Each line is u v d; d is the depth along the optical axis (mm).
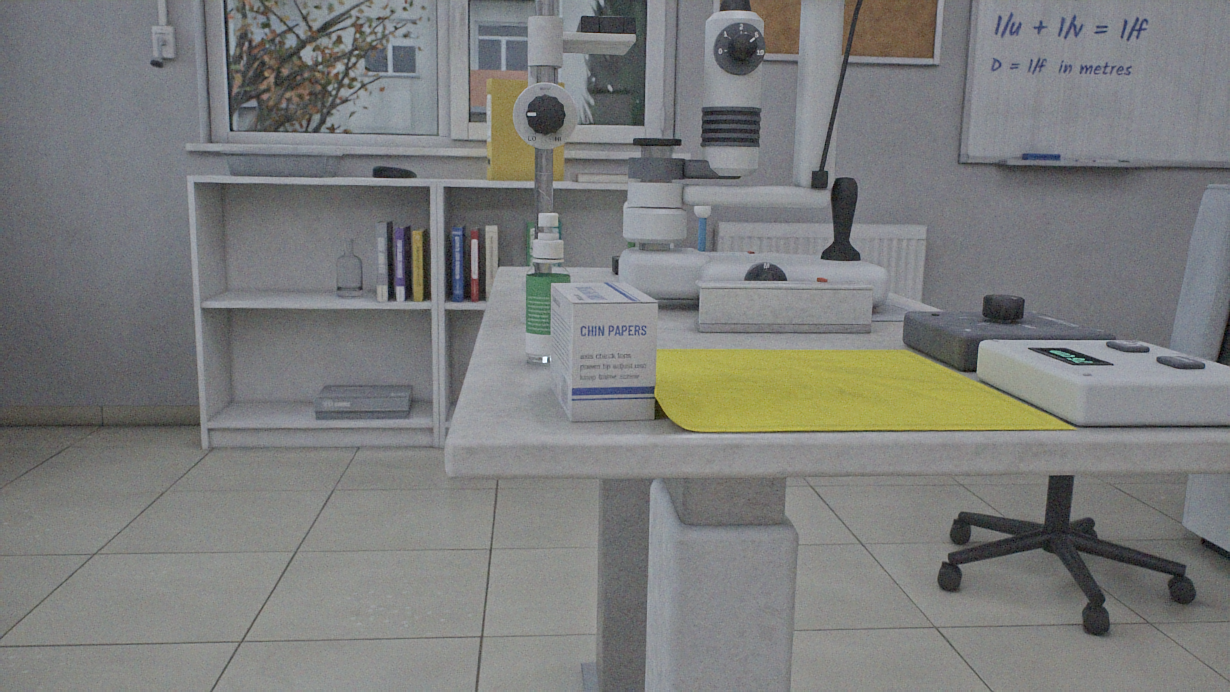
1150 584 2260
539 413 595
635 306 570
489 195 3387
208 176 3030
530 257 3193
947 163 3529
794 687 1778
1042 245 3611
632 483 1647
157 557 2306
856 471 563
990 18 3435
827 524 2607
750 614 990
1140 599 2178
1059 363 623
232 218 3330
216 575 2212
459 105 3435
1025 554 2425
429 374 3479
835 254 1069
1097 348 681
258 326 3401
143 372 3426
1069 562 2131
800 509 2719
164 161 3309
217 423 3166
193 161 3316
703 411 603
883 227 3449
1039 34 3458
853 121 3475
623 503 1652
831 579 2254
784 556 982
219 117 3398
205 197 3144
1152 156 3570
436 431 3229
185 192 3332
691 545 972
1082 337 746
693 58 3392
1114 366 617
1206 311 1902
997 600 2159
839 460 561
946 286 3609
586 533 2509
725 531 977
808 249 3443
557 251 727
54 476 2881
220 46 3358
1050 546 2245
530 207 3406
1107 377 583
